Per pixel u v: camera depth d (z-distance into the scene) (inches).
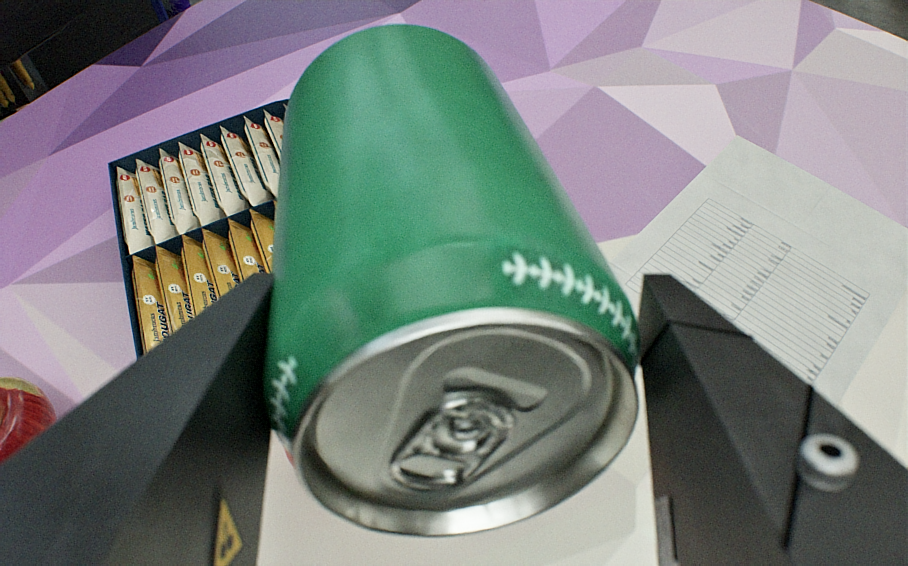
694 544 3.19
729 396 3.07
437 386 3.84
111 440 2.89
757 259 20.72
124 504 2.51
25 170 27.02
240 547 3.66
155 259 22.07
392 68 5.51
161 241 21.99
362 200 4.03
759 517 2.43
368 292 3.51
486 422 4.09
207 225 21.98
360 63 5.77
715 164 23.51
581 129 25.23
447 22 30.74
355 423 3.93
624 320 3.95
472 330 3.56
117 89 30.05
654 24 29.43
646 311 4.29
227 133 24.62
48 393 19.88
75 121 28.83
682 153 24.00
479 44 29.36
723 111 25.31
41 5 32.69
